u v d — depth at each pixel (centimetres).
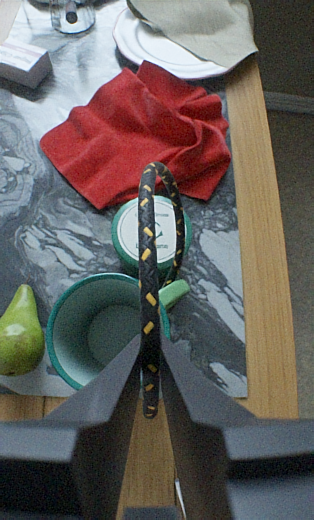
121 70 40.7
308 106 133.5
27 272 31.7
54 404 28.5
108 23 43.6
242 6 47.1
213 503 5.1
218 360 30.6
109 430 6.7
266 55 109.5
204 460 5.8
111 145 35.6
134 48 40.0
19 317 26.3
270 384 30.5
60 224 33.5
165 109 34.3
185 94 39.6
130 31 41.1
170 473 27.4
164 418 28.9
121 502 26.3
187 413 7.1
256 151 38.5
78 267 32.3
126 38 40.5
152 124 36.7
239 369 30.4
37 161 35.6
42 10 43.9
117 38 39.9
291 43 103.3
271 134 132.2
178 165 33.7
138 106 37.3
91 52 41.4
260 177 37.4
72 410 6.9
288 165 128.0
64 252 32.6
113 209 34.4
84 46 41.7
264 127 39.8
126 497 26.5
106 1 45.3
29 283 31.4
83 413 6.8
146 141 36.9
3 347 23.8
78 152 35.9
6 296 30.8
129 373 8.8
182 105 36.8
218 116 39.1
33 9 43.9
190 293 32.3
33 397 28.5
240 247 34.5
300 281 113.3
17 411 28.0
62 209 34.0
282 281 33.7
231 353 30.9
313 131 134.9
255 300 32.9
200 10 41.9
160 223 28.7
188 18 41.9
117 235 28.1
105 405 7.1
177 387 8.2
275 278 33.8
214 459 5.1
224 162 35.7
